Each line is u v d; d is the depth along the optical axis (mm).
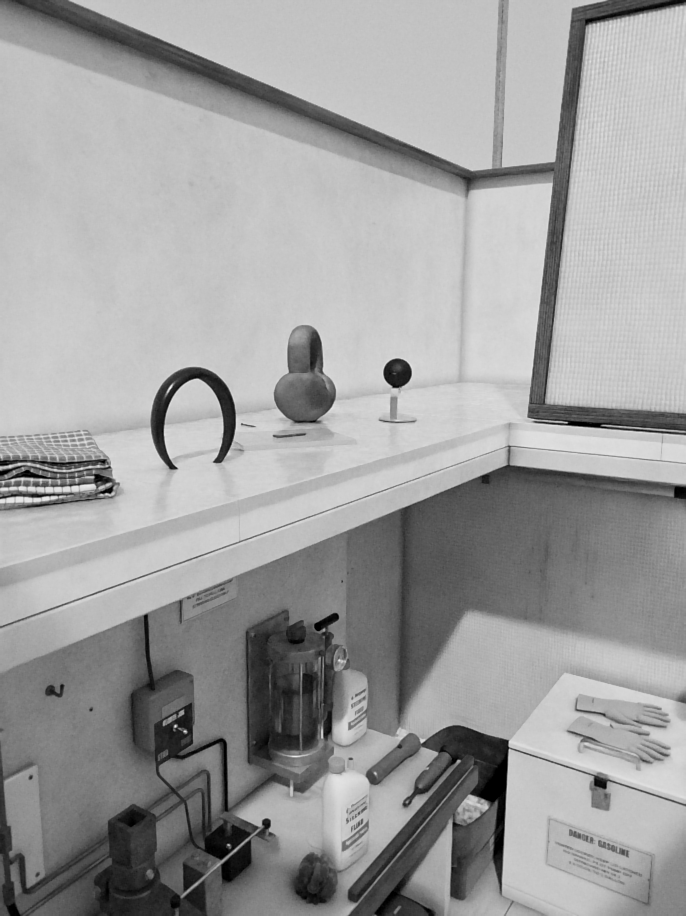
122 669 1401
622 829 1848
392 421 1806
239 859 1505
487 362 3010
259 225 1946
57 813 1309
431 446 1489
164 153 1657
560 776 1918
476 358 3033
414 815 1667
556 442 1783
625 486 2169
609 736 1966
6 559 748
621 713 2089
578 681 2312
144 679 1450
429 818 1696
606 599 2305
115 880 1285
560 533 2355
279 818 1687
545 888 1986
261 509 1056
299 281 2112
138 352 1652
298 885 1462
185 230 1732
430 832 1677
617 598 2286
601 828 1877
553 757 1915
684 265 1652
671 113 1677
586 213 1771
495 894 2071
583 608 2348
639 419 1680
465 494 2516
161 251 1678
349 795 1504
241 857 1510
